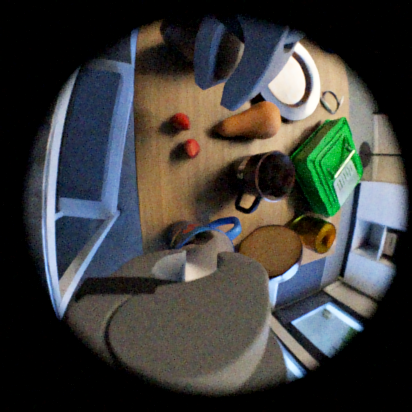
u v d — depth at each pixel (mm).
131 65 848
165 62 259
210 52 137
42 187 220
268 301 57
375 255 2033
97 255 1162
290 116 347
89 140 770
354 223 2225
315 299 2130
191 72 277
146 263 86
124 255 1235
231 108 173
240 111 324
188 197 317
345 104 437
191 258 306
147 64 249
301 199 427
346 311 1844
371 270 1945
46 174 223
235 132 296
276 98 332
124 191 1161
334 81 407
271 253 320
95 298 52
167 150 288
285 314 1919
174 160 296
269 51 114
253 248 348
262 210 386
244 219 373
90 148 779
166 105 274
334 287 2319
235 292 63
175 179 302
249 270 84
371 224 2345
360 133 2052
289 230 342
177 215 315
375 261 1916
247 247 357
